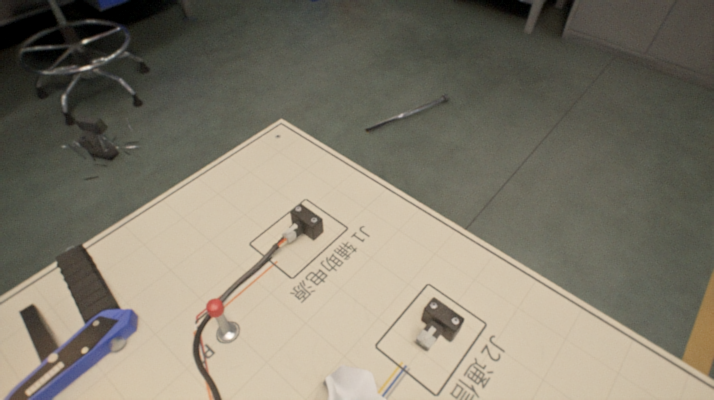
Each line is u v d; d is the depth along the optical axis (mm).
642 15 2181
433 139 1890
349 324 413
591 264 1480
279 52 2333
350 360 390
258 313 418
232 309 421
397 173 1748
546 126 1967
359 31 2503
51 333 393
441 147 1857
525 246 1523
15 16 2085
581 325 418
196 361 381
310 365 387
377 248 472
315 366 386
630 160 1829
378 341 403
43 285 433
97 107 1986
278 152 569
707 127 1988
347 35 2469
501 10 2718
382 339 404
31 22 2487
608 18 2288
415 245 475
